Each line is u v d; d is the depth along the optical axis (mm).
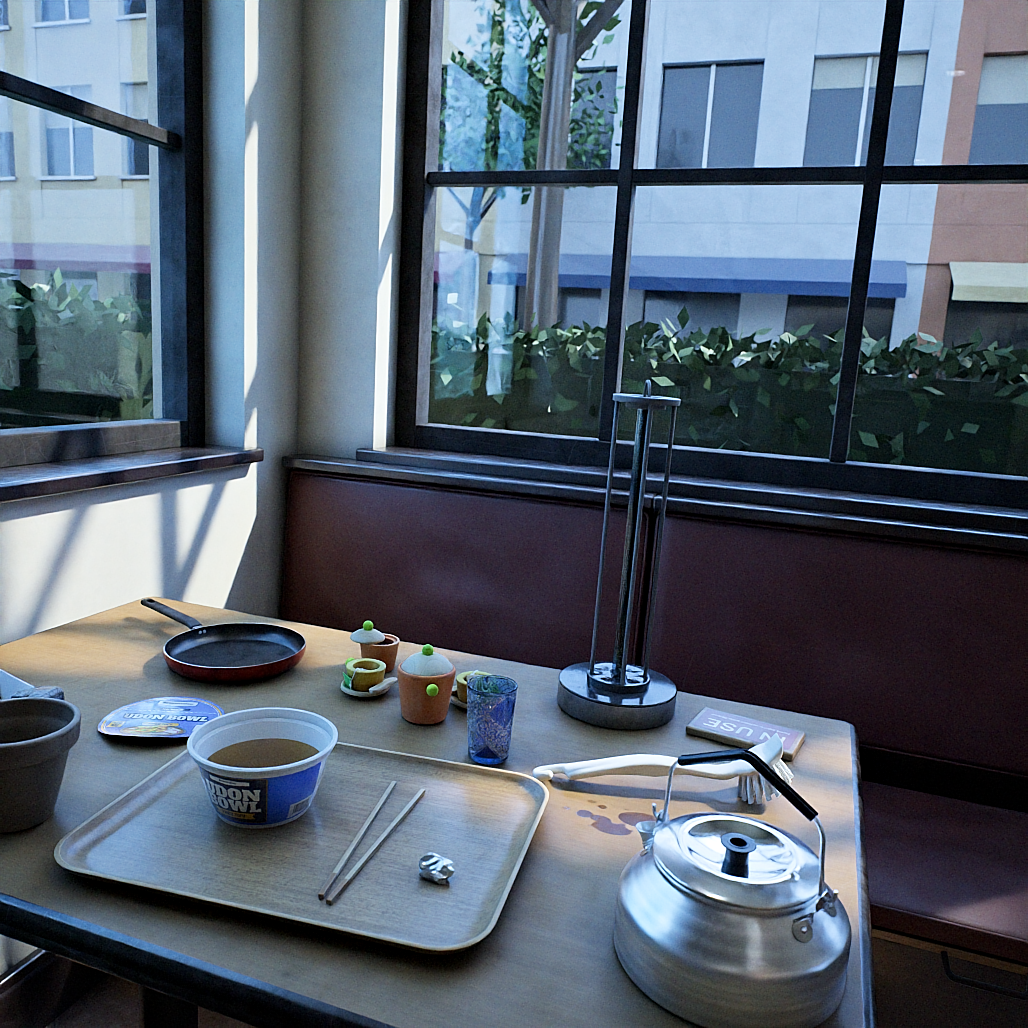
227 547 1854
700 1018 622
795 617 1648
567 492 1760
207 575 1803
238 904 704
